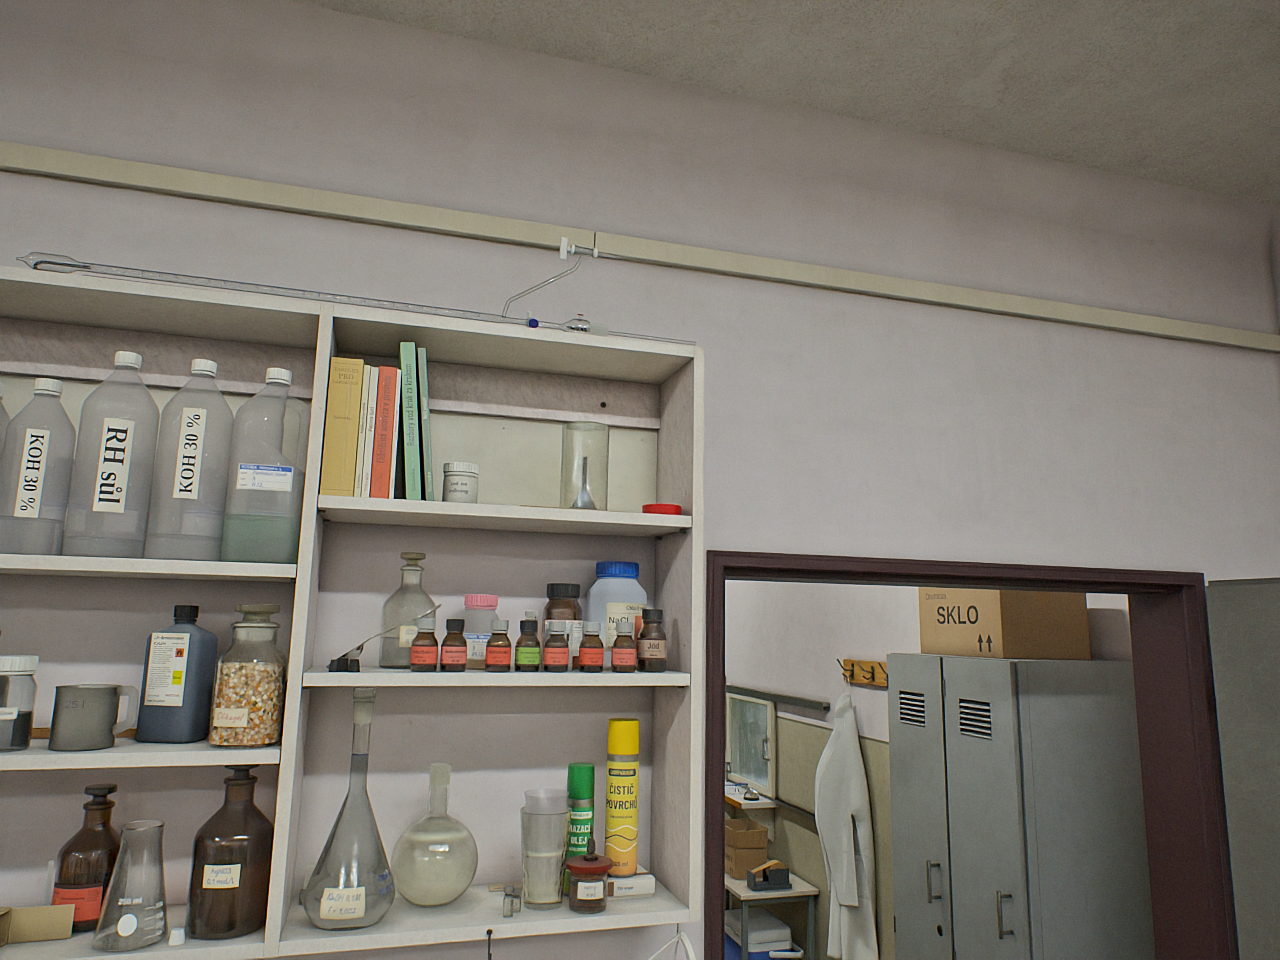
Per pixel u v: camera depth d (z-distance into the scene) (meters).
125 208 1.416
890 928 3.541
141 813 1.287
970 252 1.911
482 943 1.395
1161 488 1.962
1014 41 1.525
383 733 1.402
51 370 1.330
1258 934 1.721
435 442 1.498
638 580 1.568
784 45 1.547
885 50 1.555
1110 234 2.041
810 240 1.794
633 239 1.653
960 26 1.490
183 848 1.295
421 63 1.577
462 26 1.514
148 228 1.421
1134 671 2.050
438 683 1.250
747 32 1.515
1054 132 1.800
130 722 1.166
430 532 1.475
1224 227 2.129
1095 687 2.423
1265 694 1.742
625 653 1.351
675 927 1.488
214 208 1.457
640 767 1.515
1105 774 2.387
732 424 1.674
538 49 1.570
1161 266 2.073
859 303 1.804
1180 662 1.935
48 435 1.166
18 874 1.232
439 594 1.463
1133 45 1.530
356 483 1.277
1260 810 1.735
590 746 1.495
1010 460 1.852
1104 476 1.919
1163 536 1.941
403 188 1.558
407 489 1.290
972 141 1.838
